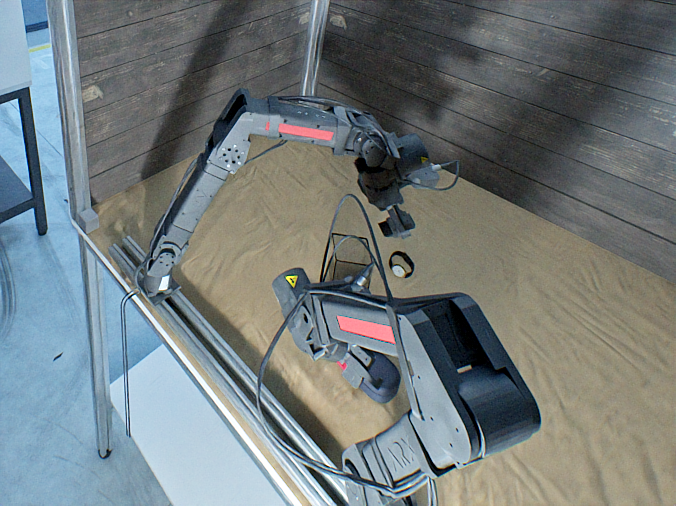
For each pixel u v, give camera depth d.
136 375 1.684
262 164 1.514
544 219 1.345
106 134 1.293
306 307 0.757
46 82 3.942
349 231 1.284
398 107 1.568
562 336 1.061
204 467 1.470
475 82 1.376
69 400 1.863
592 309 1.119
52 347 2.033
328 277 1.159
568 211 1.299
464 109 1.417
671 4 1.063
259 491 1.427
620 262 1.232
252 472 1.463
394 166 0.919
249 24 1.503
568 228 1.310
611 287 1.170
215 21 1.406
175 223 0.996
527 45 1.263
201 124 1.523
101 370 1.550
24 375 1.942
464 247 1.251
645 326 1.091
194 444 1.517
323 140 0.916
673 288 1.176
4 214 2.347
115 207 1.345
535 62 1.260
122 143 1.340
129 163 1.383
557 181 1.297
